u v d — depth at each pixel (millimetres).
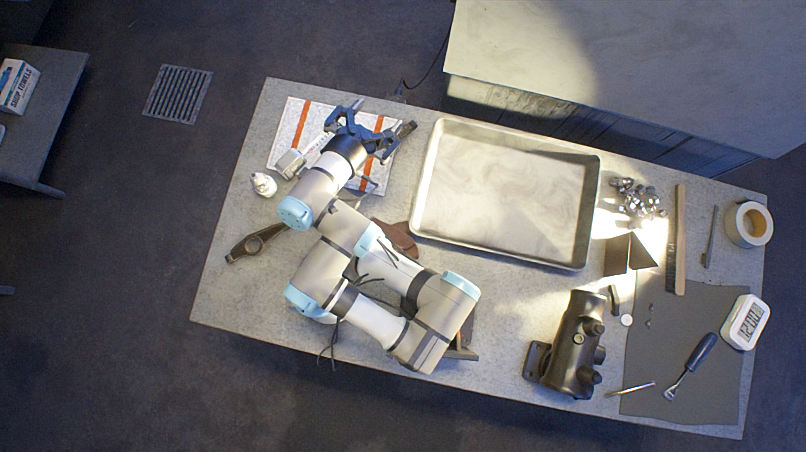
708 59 803
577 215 1038
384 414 1796
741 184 2001
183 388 1806
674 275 1004
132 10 2166
